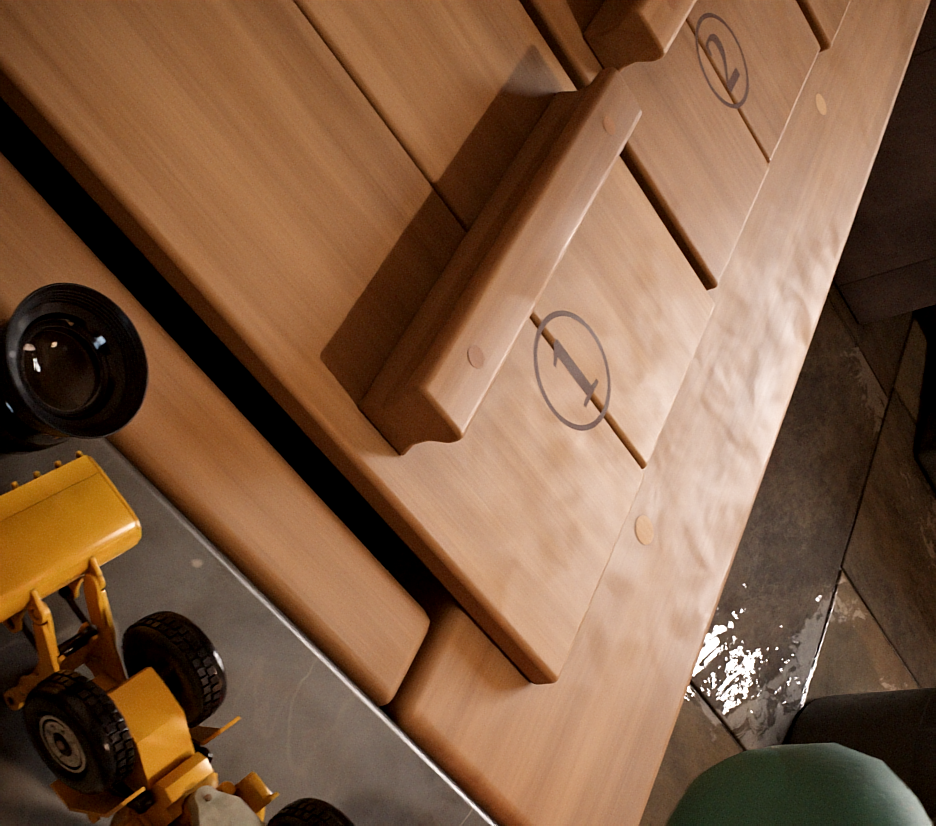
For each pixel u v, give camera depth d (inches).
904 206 72.14
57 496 13.54
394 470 18.74
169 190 16.42
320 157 18.51
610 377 23.12
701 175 26.53
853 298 78.13
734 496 26.75
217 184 17.02
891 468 80.30
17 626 13.45
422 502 19.08
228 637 16.81
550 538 21.20
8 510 13.13
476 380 18.38
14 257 15.27
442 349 18.02
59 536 13.34
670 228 25.72
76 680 12.87
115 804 13.34
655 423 23.99
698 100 26.89
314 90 18.60
